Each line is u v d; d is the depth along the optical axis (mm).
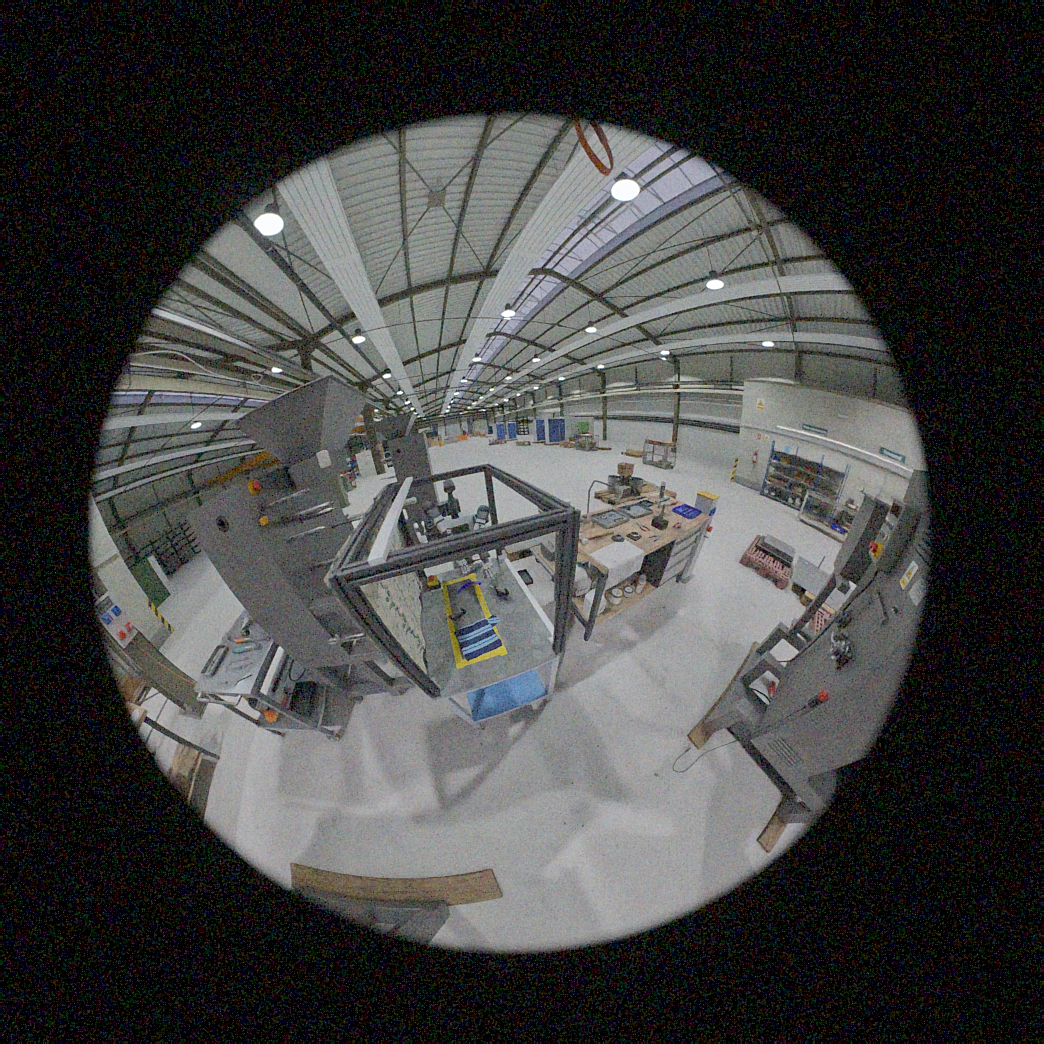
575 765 783
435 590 1248
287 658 1113
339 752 742
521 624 981
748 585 1626
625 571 1240
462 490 6040
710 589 1779
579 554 2389
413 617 924
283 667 1023
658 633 1523
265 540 525
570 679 1345
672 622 1579
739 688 744
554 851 323
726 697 754
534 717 1119
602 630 1696
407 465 2344
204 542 351
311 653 801
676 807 357
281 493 657
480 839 406
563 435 15519
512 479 798
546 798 623
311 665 832
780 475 3495
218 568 418
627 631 1628
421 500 2603
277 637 676
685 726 783
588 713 1083
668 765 608
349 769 656
